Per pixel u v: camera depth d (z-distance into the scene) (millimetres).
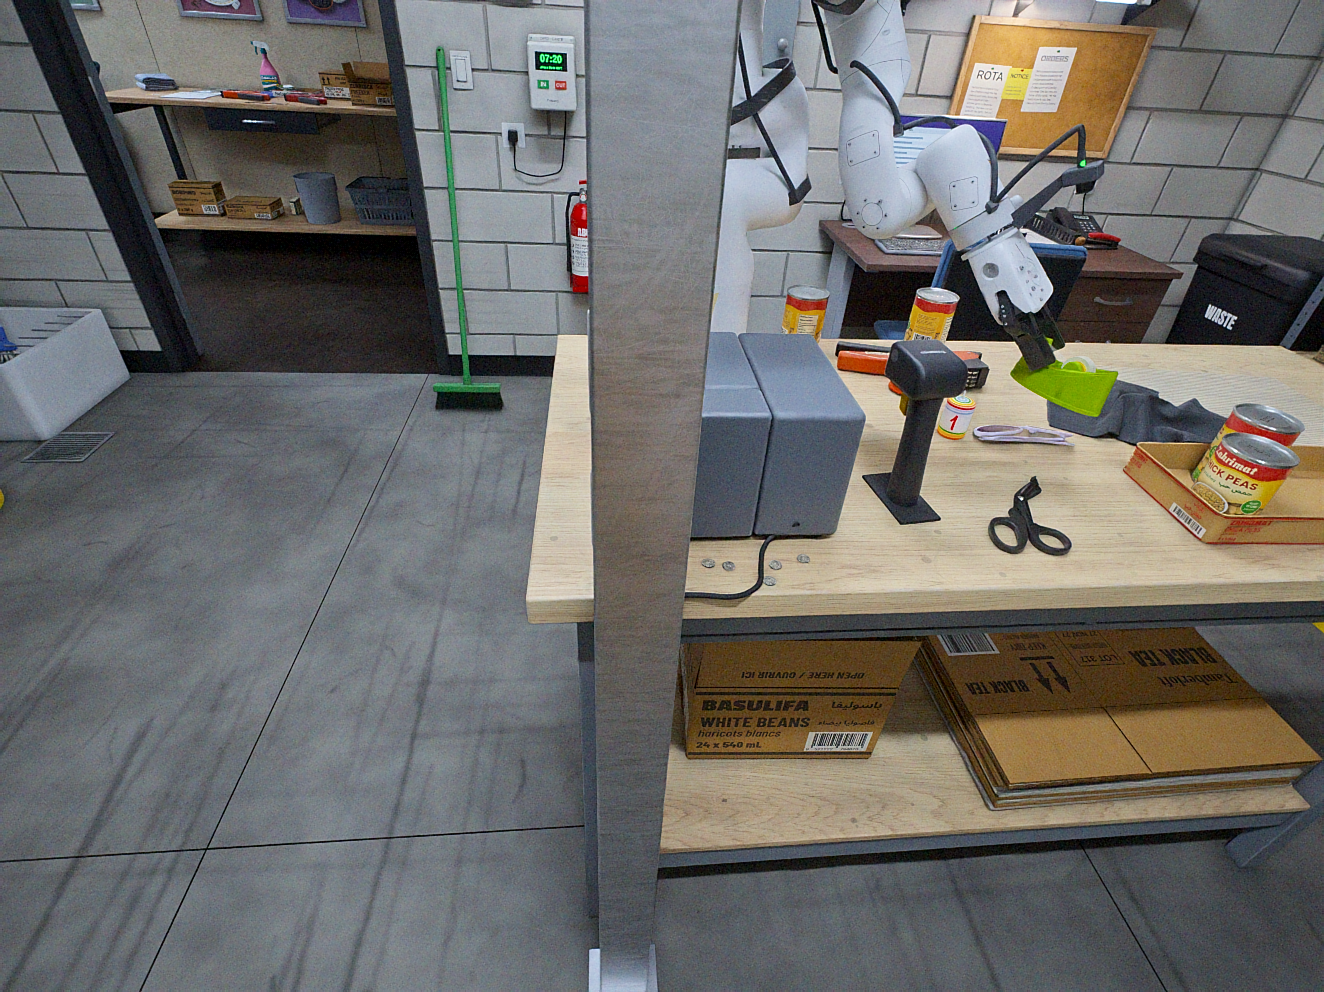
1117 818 1184
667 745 700
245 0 3846
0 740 1446
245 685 1595
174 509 2118
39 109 2279
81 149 2354
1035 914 1271
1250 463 747
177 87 3927
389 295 3765
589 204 374
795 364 749
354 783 1410
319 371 2954
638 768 721
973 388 1107
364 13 3936
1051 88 2507
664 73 339
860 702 1145
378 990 1117
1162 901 1303
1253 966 1219
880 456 917
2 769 1393
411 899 1234
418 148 2451
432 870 1277
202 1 3832
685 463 486
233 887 1234
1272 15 2443
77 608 1762
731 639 850
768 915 1244
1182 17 2421
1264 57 2524
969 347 1260
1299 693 1752
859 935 1225
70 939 1153
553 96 2289
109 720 1499
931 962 1196
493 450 2502
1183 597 748
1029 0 2290
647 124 352
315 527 2083
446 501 2229
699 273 403
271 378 2875
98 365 2623
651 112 349
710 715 1152
